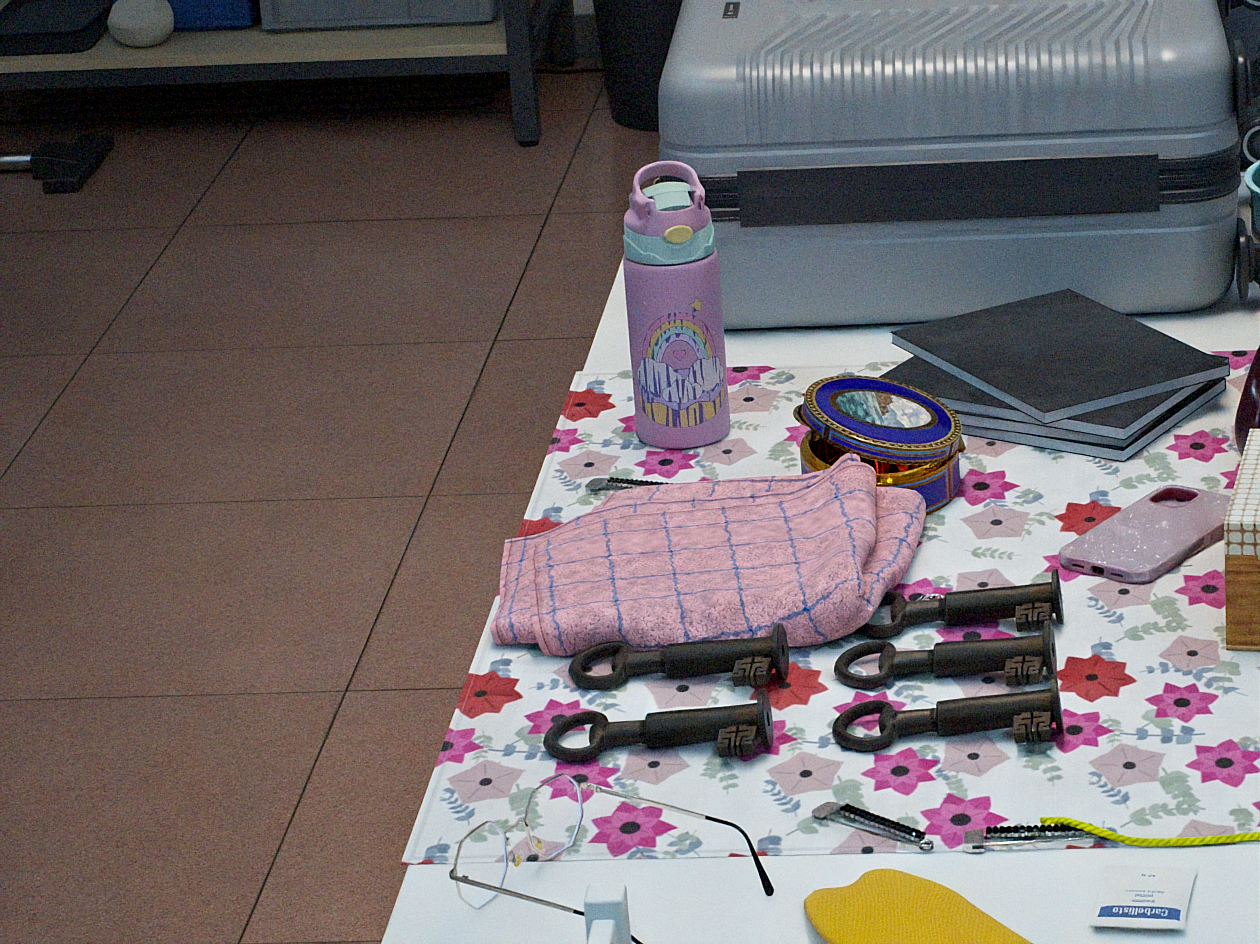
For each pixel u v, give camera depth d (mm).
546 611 2479
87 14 6490
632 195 2772
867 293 3028
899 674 2417
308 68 6229
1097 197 2986
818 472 2668
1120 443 2756
